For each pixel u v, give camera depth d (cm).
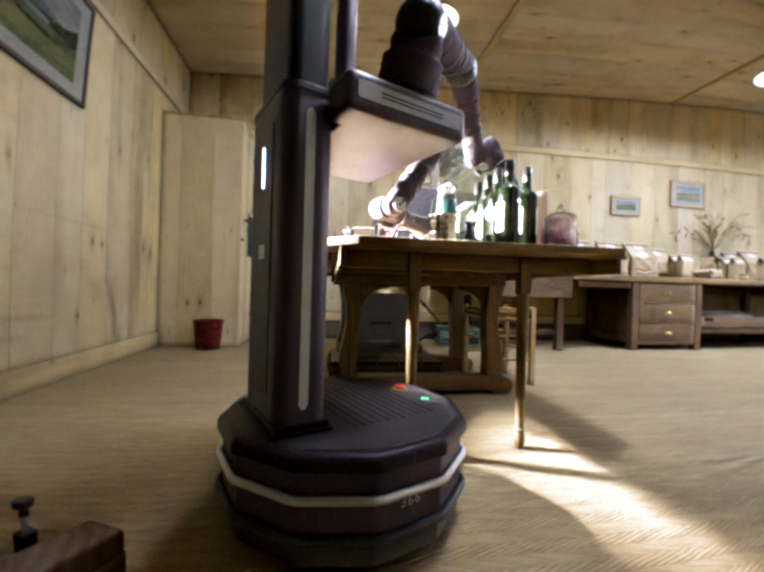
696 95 453.1
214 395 186.5
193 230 332.0
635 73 405.3
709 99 462.7
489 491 104.2
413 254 125.9
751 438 146.5
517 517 92.5
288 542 67.8
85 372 224.7
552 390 214.7
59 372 205.1
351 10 94.0
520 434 132.3
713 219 484.0
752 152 493.4
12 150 170.1
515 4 302.1
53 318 202.0
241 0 293.0
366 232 417.2
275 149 79.0
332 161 104.6
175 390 193.2
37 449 120.0
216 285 335.2
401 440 75.5
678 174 475.8
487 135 437.6
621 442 141.4
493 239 134.1
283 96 76.6
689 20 318.6
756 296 494.9
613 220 462.3
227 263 336.4
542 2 300.5
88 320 232.7
